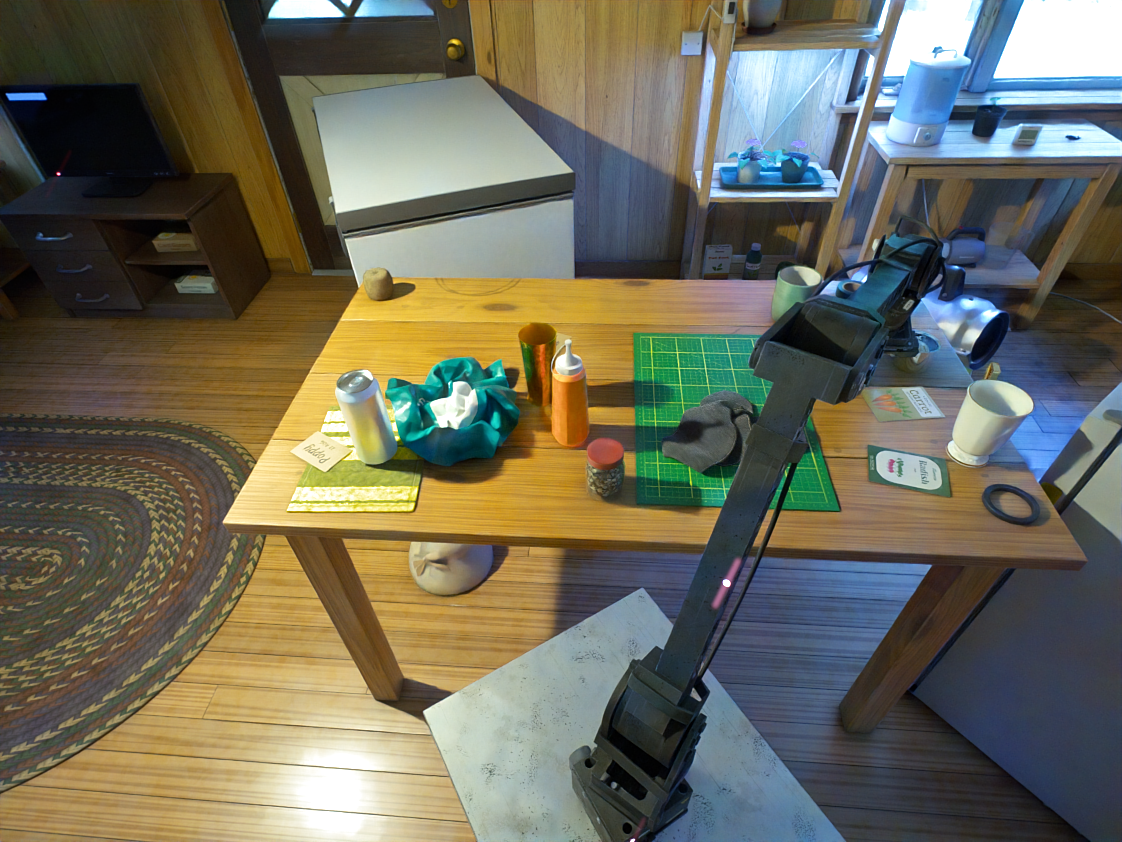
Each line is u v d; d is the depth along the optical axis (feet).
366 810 4.343
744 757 2.381
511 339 4.197
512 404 3.431
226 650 5.249
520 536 3.014
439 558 5.374
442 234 5.258
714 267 8.382
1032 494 3.082
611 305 4.454
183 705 4.927
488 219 5.306
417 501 3.193
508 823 2.250
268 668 5.124
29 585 5.770
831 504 3.069
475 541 3.072
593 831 2.223
